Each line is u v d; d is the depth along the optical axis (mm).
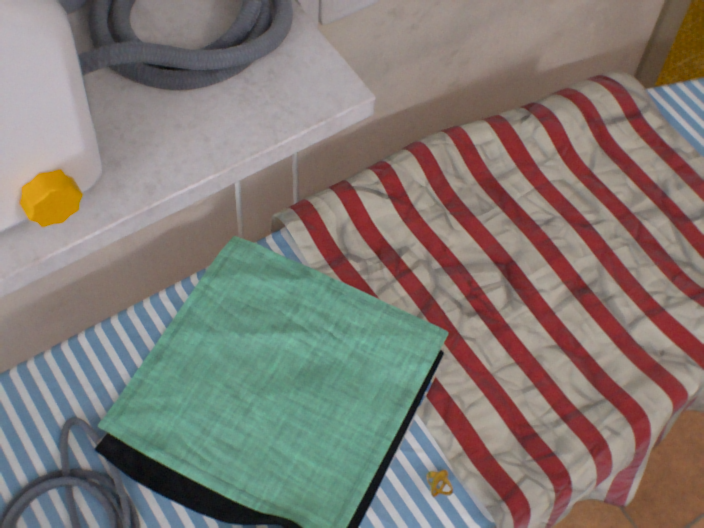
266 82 699
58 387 988
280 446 961
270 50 691
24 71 523
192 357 1005
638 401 984
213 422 972
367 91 698
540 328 1039
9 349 1192
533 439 973
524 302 1053
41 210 587
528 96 1452
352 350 1015
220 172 660
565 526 1831
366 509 935
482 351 1023
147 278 1245
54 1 519
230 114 684
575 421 980
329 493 940
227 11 731
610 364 1019
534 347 1027
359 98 695
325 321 1031
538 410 992
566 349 1027
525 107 1170
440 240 1088
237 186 1142
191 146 669
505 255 1082
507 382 1006
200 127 677
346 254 1073
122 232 647
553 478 945
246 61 681
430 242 1086
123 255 1178
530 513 939
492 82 1362
